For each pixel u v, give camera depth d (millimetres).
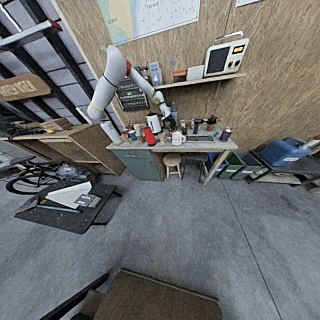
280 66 556
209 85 678
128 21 501
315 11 412
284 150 790
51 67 793
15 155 1327
